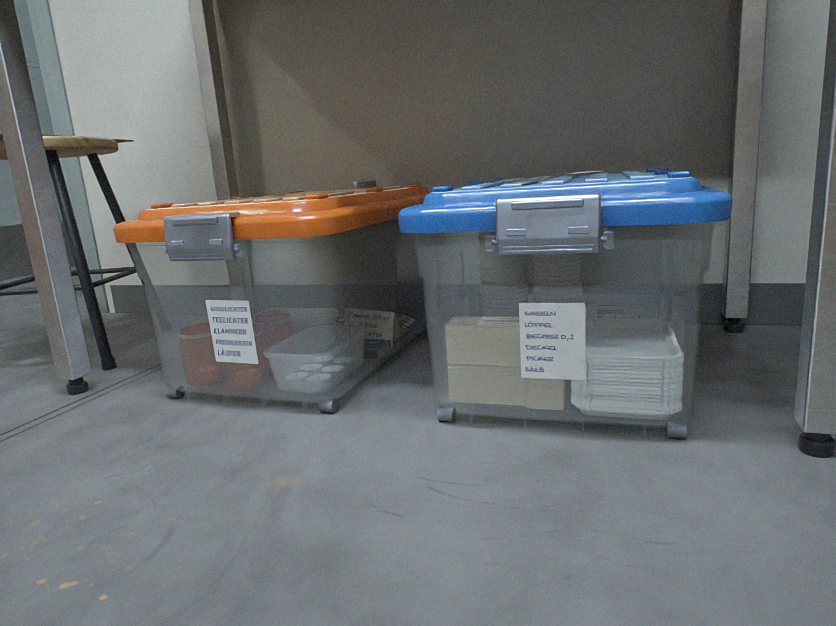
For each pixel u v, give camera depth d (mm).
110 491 667
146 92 1475
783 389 820
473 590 469
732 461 638
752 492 577
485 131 1221
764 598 439
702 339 1067
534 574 483
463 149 1245
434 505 593
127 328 1480
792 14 1002
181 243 799
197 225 787
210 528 581
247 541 555
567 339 700
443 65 1217
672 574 471
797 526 520
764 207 1086
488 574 486
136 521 602
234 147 1429
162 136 1491
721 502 564
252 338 854
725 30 1040
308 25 1292
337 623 444
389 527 561
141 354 1230
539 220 634
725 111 1070
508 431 749
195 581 503
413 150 1282
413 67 1238
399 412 833
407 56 1237
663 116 1105
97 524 602
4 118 898
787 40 1013
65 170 1620
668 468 633
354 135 1319
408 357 1083
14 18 886
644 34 1083
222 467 706
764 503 558
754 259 1113
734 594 445
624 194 636
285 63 1332
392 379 971
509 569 491
